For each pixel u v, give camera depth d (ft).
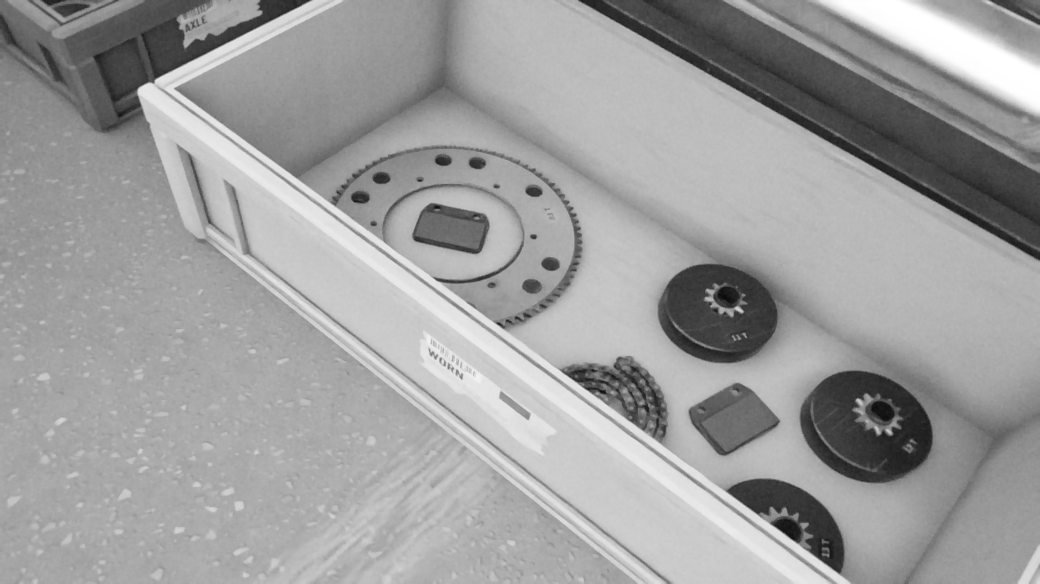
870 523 2.028
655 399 2.148
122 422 2.009
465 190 2.506
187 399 2.058
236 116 2.106
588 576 1.907
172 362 2.111
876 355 2.277
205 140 1.819
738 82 2.232
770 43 2.399
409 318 1.719
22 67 2.625
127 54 2.430
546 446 1.799
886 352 2.246
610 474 1.685
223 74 1.978
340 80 2.324
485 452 1.991
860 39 1.187
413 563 1.886
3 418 1.986
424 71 2.608
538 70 2.411
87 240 2.295
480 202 2.485
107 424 2.003
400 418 2.084
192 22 2.527
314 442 2.027
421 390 2.047
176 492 1.926
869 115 2.355
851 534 2.008
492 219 2.453
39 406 2.012
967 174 2.256
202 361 2.121
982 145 2.182
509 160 2.558
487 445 1.982
